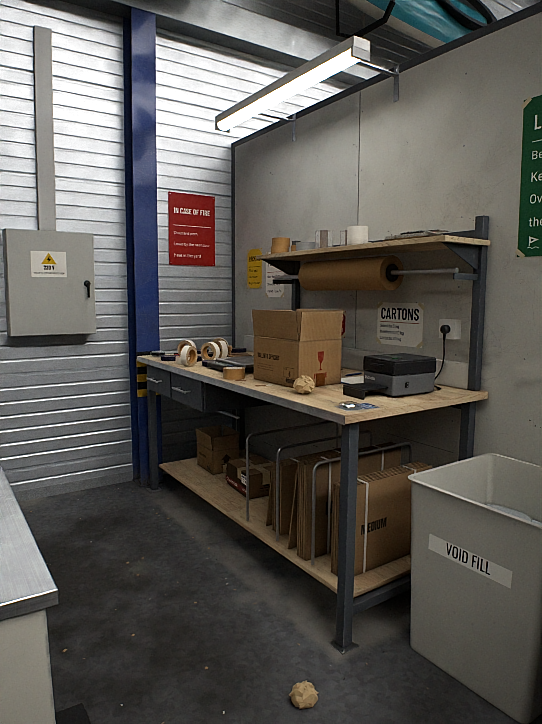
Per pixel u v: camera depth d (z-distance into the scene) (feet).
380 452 7.819
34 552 3.248
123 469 11.852
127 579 7.779
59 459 11.028
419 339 8.129
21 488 10.653
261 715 5.211
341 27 13.921
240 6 12.204
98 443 11.478
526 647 4.932
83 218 10.776
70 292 10.342
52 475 10.986
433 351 7.935
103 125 10.784
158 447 11.713
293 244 10.360
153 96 10.780
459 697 5.438
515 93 6.538
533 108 6.352
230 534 9.324
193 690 5.549
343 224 9.410
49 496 10.967
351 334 9.433
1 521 3.686
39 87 9.874
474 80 7.009
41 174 10.081
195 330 12.491
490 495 6.943
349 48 6.921
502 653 5.164
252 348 11.936
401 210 8.265
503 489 6.799
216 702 5.381
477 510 5.279
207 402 8.827
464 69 7.122
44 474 10.885
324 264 8.662
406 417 8.473
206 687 5.597
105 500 10.806
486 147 6.945
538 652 4.899
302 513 7.204
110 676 5.733
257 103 8.892
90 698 5.394
